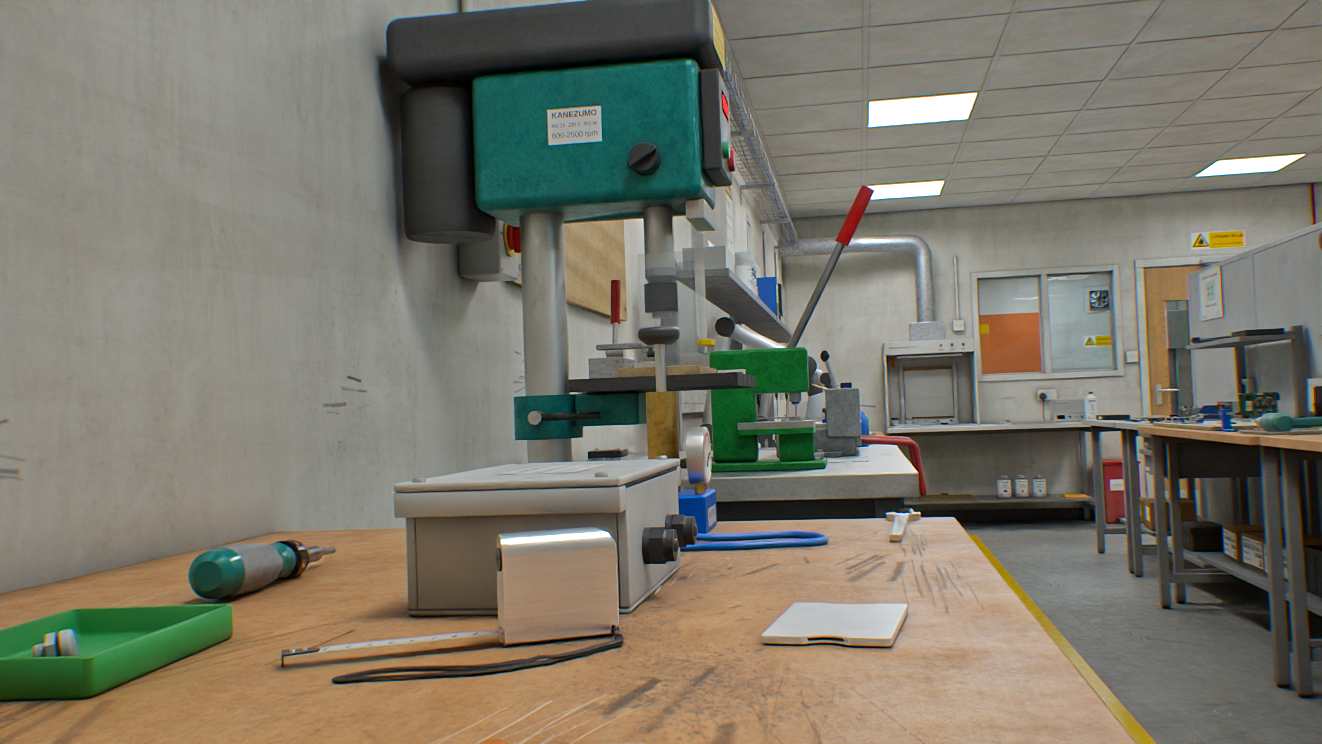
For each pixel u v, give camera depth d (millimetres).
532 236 1525
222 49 1156
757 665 501
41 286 887
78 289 928
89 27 957
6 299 851
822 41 5044
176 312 1057
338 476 1364
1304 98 6420
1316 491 5291
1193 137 7277
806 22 4786
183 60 1088
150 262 1022
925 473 9521
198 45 1114
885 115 6387
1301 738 3351
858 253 9663
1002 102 6212
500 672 506
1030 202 9430
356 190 1449
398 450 1543
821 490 1836
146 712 463
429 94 1520
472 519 652
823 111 6244
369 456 1452
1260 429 4216
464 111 1528
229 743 412
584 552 571
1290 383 5682
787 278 9758
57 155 911
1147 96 6219
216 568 731
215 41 1144
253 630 636
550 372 1517
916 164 7742
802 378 2024
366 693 478
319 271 1339
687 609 646
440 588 654
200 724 440
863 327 9639
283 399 1243
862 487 1826
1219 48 5406
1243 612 5245
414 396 1606
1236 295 6420
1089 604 5559
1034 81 5827
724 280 3293
